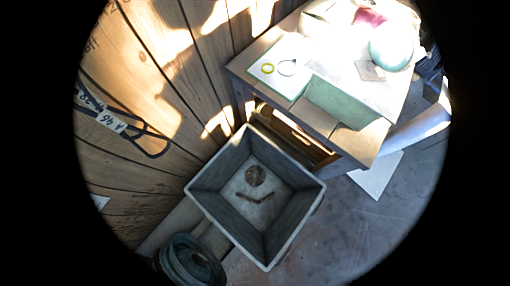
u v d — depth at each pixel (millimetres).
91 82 322
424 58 1436
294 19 804
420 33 1970
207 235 1089
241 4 564
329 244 1060
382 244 1031
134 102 455
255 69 647
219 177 1008
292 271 986
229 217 862
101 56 313
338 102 477
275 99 589
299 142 972
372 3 596
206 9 467
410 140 866
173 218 1133
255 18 672
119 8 299
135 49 373
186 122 716
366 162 487
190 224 1119
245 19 629
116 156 498
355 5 696
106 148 448
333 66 435
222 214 816
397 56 314
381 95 394
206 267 823
